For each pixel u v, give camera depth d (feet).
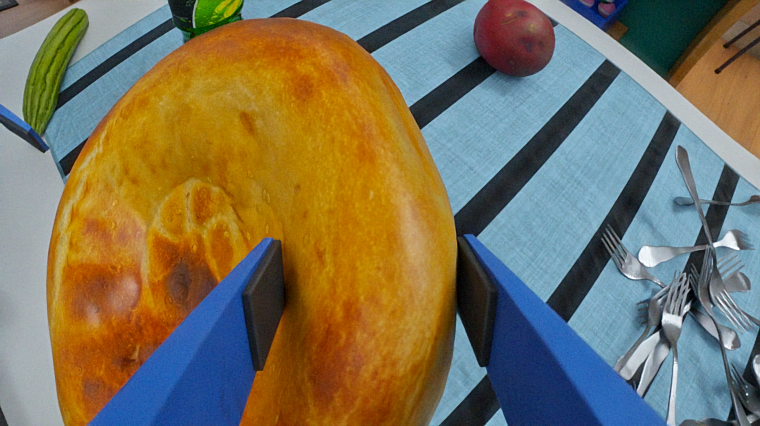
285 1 1.349
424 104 1.154
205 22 0.950
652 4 1.698
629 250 0.983
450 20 1.344
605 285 0.936
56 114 1.086
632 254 0.978
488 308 0.258
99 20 1.313
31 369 0.745
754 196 1.057
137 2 1.362
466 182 1.045
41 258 0.871
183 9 0.901
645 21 1.790
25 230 0.902
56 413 0.709
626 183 1.082
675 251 0.965
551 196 1.043
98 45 1.243
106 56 1.209
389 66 1.215
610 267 0.959
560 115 1.177
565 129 1.153
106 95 1.125
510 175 1.064
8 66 1.187
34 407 0.710
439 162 1.067
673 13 1.642
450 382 0.821
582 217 1.020
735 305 0.863
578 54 1.328
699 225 1.036
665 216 1.041
